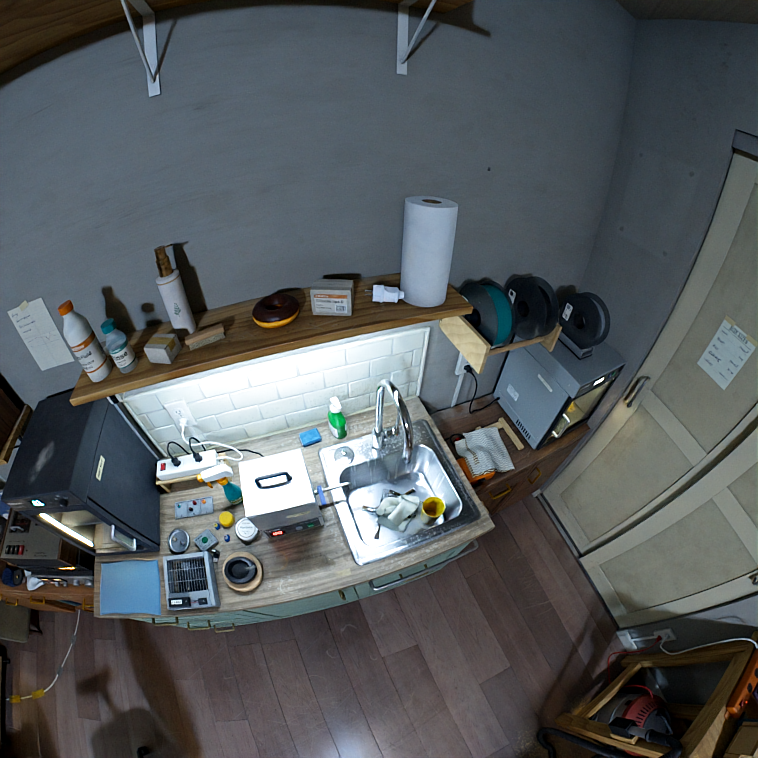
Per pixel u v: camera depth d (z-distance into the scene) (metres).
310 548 0.756
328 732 0.730
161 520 0.754
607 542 1.175
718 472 0.597
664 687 0.540
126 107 0.317
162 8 0.209
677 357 0.788
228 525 0.768
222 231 0.583
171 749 0.491
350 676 0.973
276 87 0.417
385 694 0.900
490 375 1.313
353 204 0.653
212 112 0.405
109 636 0.857
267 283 0.708
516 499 1.516
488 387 1.372
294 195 0.592
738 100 0.241
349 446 1.018
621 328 0.985
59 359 0.556
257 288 0.706
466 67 0.475
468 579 1.364
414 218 0.566
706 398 0.677
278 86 0.417
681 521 0.740
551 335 0.900
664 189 0.619
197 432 0.921
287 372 0.902
